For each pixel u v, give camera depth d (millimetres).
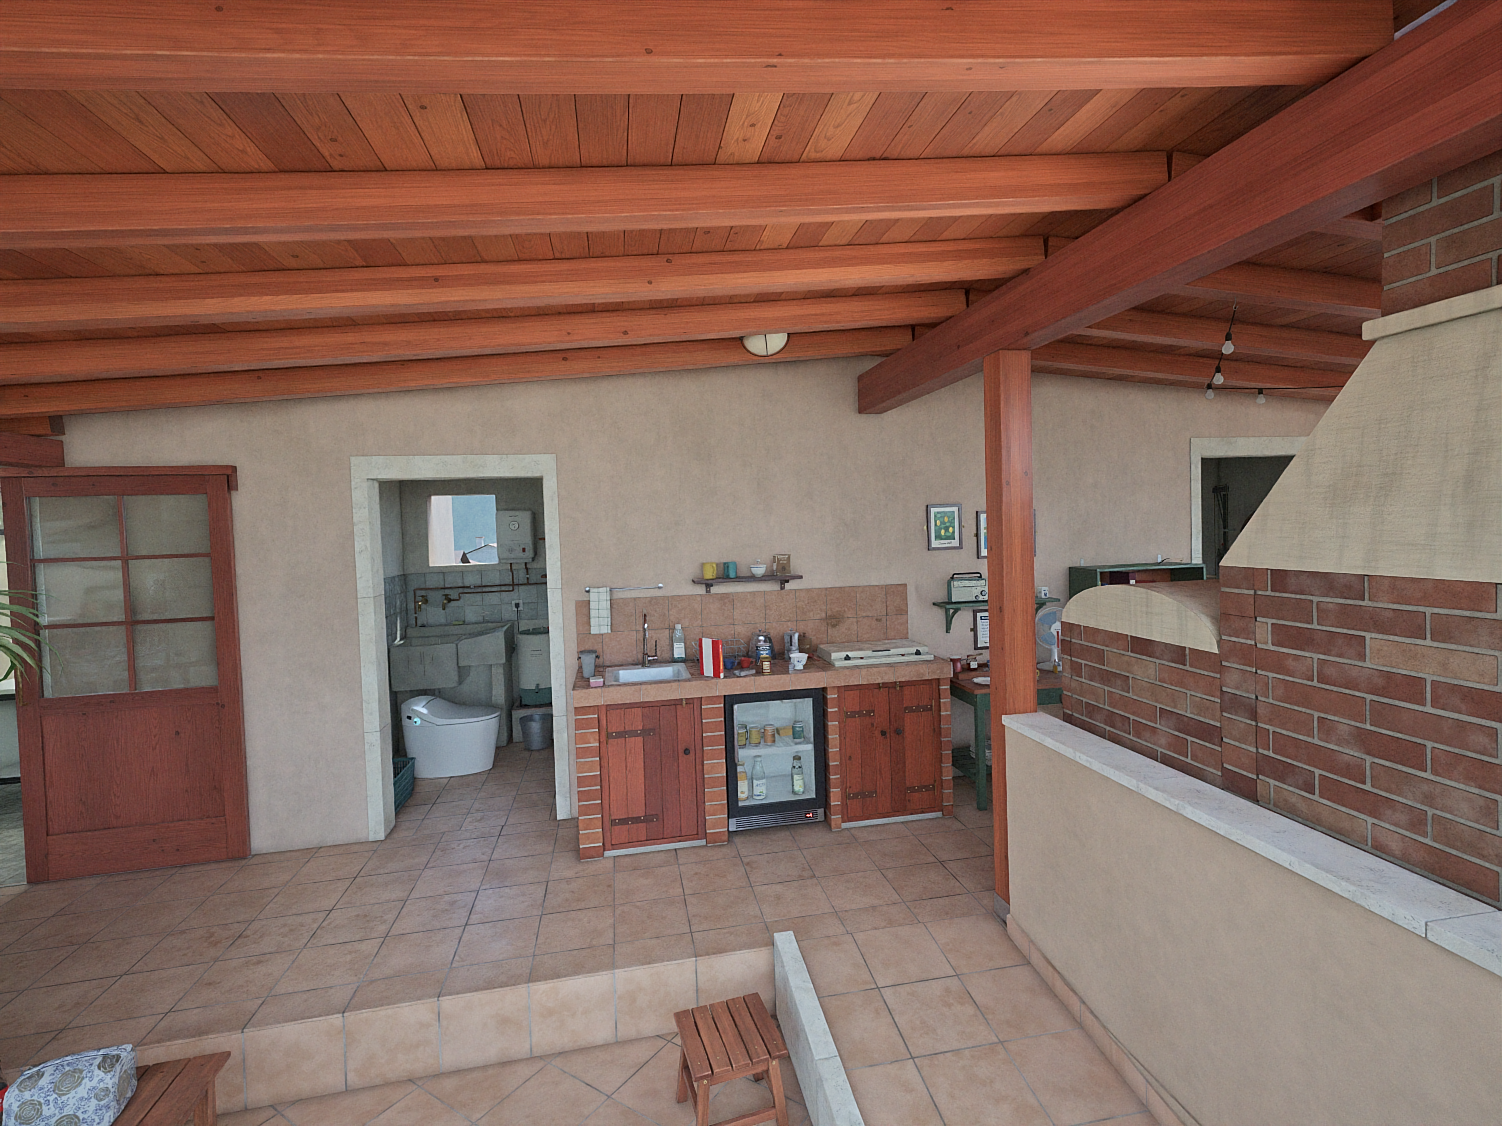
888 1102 2315
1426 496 1638
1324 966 1713
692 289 2539
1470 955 1408
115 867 3921
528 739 5794
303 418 4076
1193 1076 2125
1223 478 7741
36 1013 2799
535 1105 2613
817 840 3998
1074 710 2874
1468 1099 1441
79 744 3882
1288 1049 1817
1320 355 3803
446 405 4218
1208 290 2954
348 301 2318
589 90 1329
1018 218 2576
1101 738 2704
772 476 4608
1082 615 2802
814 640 4684
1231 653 2133
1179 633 2326
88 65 1135
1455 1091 1462
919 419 4790
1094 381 5032
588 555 4399
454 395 4225
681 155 1847
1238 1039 1963
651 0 1262
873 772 4168
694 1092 2466
